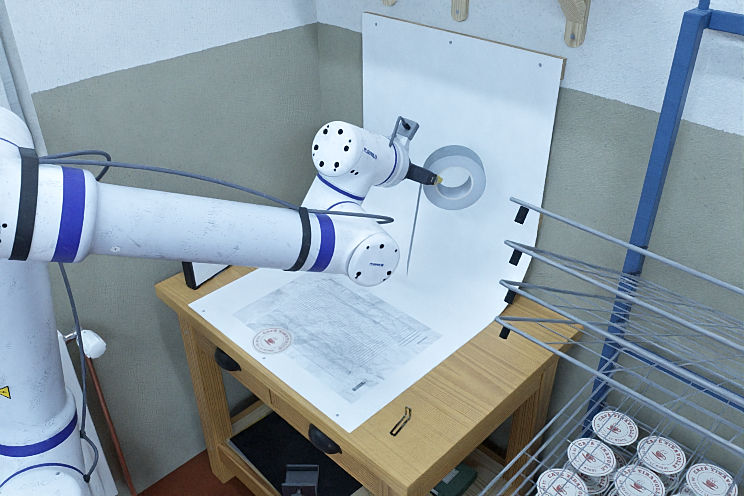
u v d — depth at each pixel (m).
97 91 1.445
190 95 1.622
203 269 1.663
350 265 1.069
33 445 1.095
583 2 1.229
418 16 1.561
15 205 0.775
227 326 1.543
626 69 1.251
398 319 1.562
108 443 1.856
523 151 1.478
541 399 1.635
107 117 1.486
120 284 1.684
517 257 0.804
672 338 1.414
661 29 1.174
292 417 1.481
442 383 1.386
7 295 0.962
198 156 1.709
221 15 1.598
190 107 1.635
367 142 1.148
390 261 1.098
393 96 1.700
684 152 1.234
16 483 1.069
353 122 1.883
